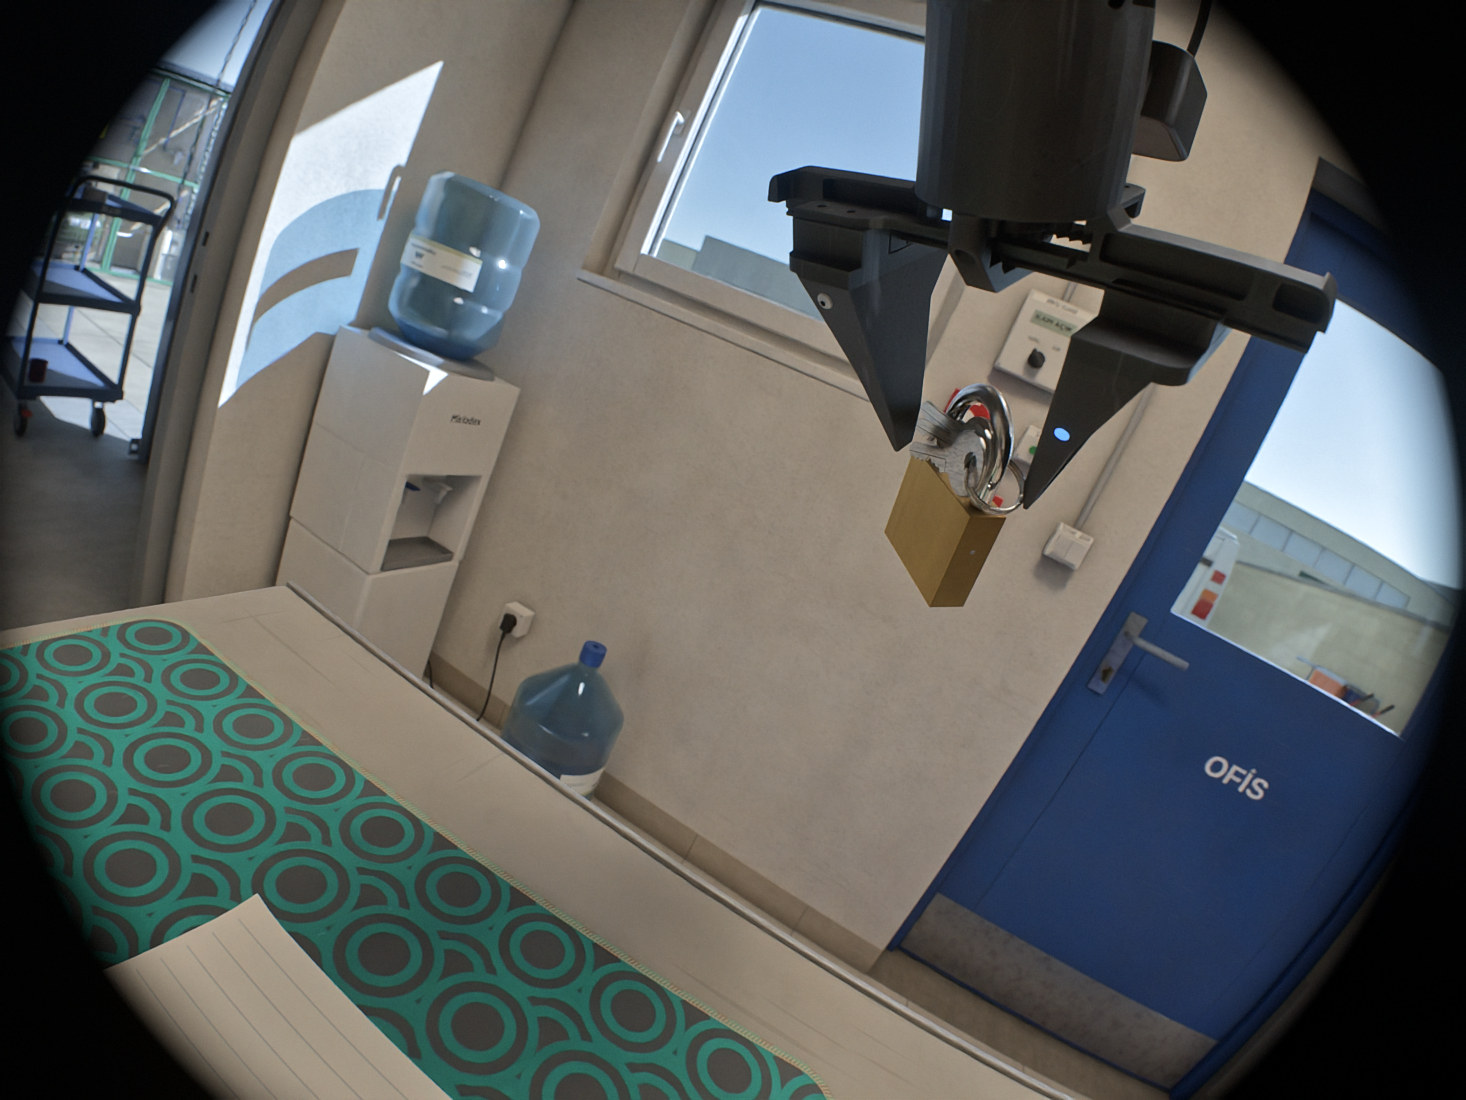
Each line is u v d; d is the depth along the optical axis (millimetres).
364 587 1481
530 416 1716
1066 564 1266
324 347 1465
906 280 216
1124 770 1427
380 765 280
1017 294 1279
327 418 1473
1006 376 1303
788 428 1474
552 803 306
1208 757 1358
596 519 1675
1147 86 171
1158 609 1374
